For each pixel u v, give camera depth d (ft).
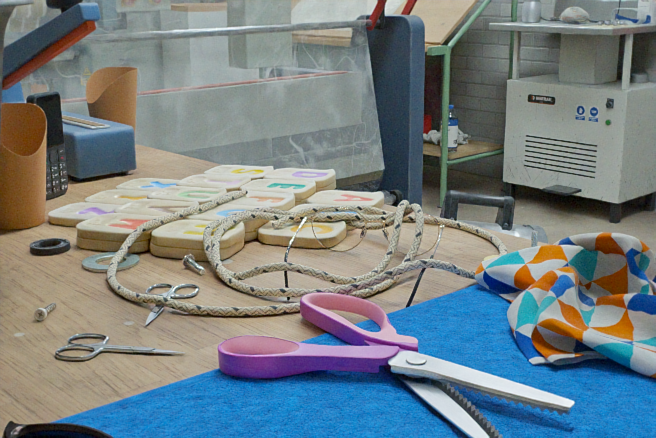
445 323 2.178
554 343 1.996
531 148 14.708
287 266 2.405
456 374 1.800
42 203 3.131
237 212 3.012
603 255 2.322
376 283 2.344
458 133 15.877
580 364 1.942
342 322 2.080
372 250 2.807
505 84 16.451
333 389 1.837
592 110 13.752
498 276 2.359
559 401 1.682
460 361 1.963
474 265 2.653
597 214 14.414
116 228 2.830
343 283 2.446
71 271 2.635
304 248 2.834
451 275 2.567
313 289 2.356
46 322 2.247
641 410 1.736
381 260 2.581
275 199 3.215
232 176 3.563
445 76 14.351
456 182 16.723
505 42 16.281
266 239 2.874
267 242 2.875
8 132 3.196
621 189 13.698
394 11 15.579
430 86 17.786
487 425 1.629
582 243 2.335
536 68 15.898
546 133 14.441
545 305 2.048
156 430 1.678
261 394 1.818
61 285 2.516
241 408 1.760
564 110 14.118
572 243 2.347
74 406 1.805
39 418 1.758
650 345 2.022
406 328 2.149
